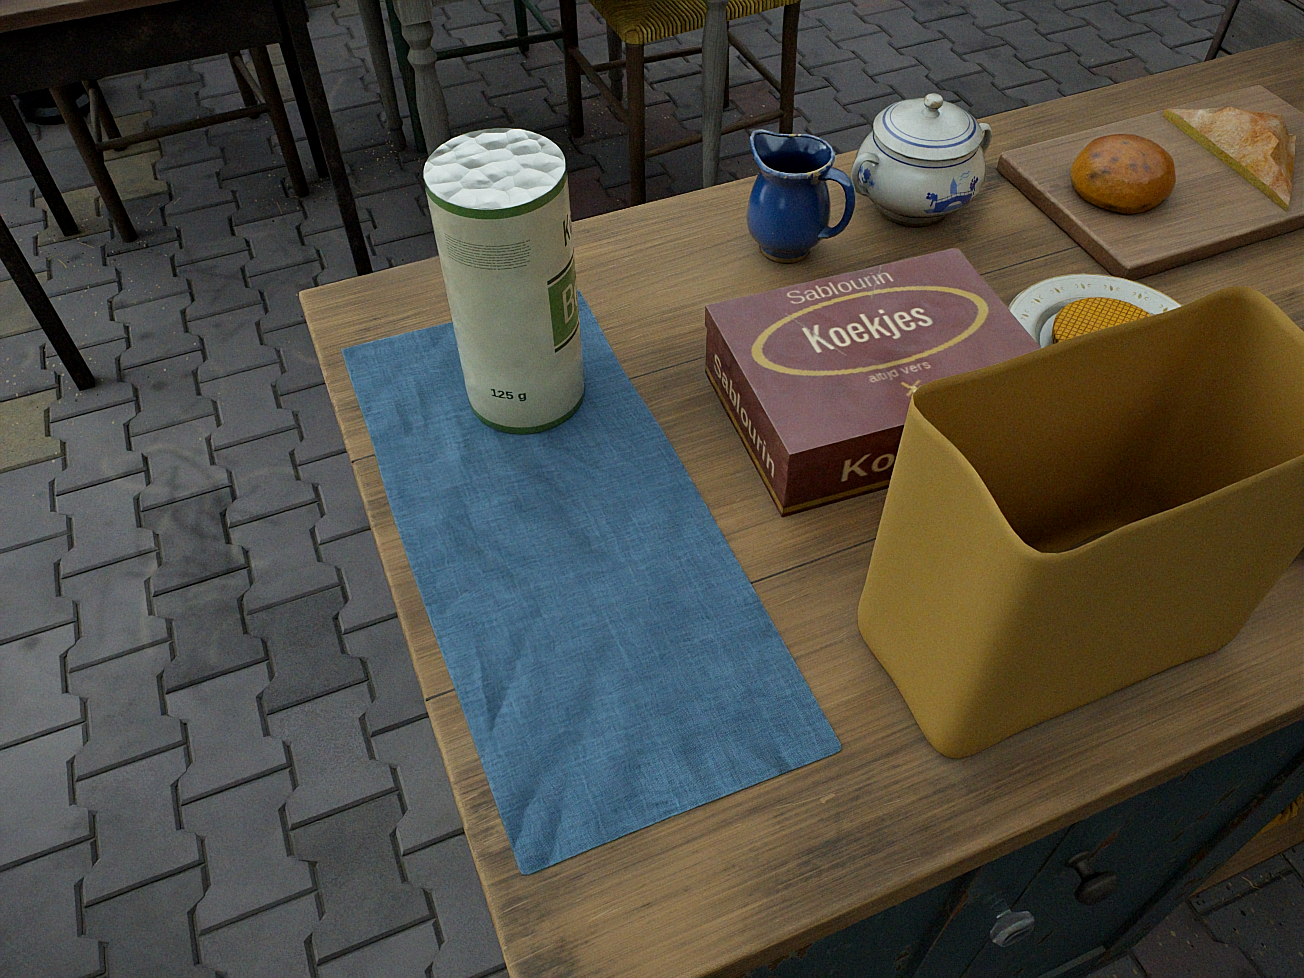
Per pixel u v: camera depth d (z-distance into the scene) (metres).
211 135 2.688
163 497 1.921
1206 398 0.603
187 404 2.074
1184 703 0.618
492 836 0.570
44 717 1.639
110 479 1.954
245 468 1.964
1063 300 0.832
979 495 0.472
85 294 2.288
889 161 0.862
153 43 1.689
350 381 0.795
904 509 0.538
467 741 0.605
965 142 0.849
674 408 0.774
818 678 0.630
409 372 0.799
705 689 0.625
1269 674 0.630
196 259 2.365
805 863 0.559
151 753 1.602
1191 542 0.494
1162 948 1.409
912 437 0.507
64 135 2.691
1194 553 0.508
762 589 0.671
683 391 0.785
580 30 3.024
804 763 0.594
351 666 1.694
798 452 0.659
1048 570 0.449
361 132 2.691
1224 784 0.845
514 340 0.687
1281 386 0.548
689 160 2.601
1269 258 0.881
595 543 0.694
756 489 0.724
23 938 1.427
